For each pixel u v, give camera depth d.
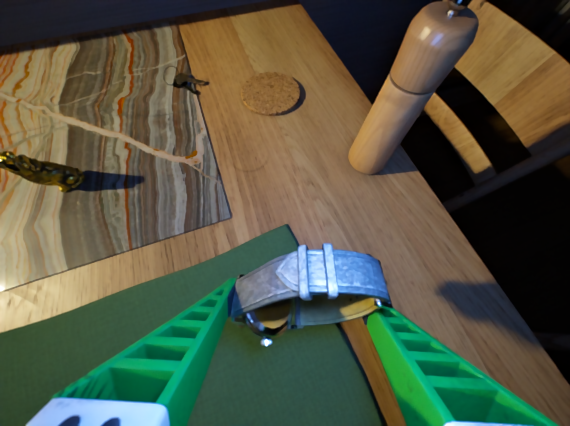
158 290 0.227
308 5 0.608
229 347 0.209
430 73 0.161
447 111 0.481
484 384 0.066
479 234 1.040
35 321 0.215
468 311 0.225
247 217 0.263
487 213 1.085
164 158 0.293
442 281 0.237
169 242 0.249
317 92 0.350
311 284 0.075
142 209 0.263
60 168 0.251
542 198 1.125
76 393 0.058
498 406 0.065
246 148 0.304
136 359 0.068
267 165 0.293
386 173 0.291
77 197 0.267
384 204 0.273
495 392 0.065
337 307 0.124
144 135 0.307
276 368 0.203
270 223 0.260
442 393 0.065
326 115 0.331
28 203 0.263
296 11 0.443
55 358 0.203
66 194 0.269
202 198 0.270
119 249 0.243
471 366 0.072
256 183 0.282
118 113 0.323
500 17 0.363
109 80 0.351
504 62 0.374
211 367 0.202
